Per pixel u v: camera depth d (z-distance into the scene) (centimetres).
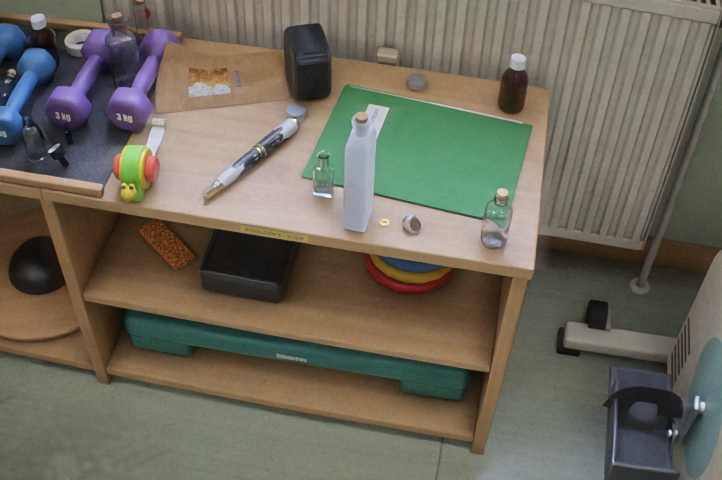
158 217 145.0
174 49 160.5
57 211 150.9
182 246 172.7
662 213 190.9
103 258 172.2
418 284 167.1
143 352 186.9
